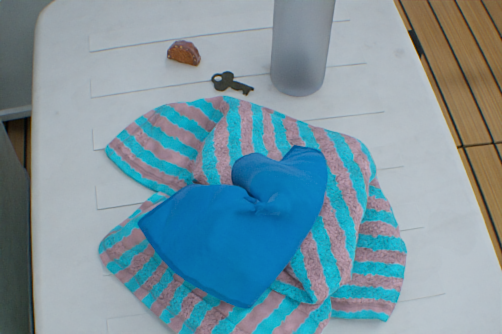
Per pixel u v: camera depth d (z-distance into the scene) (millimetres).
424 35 1149
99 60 630
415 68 633
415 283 527
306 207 463
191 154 571
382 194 536
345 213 493
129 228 503
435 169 579
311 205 469
